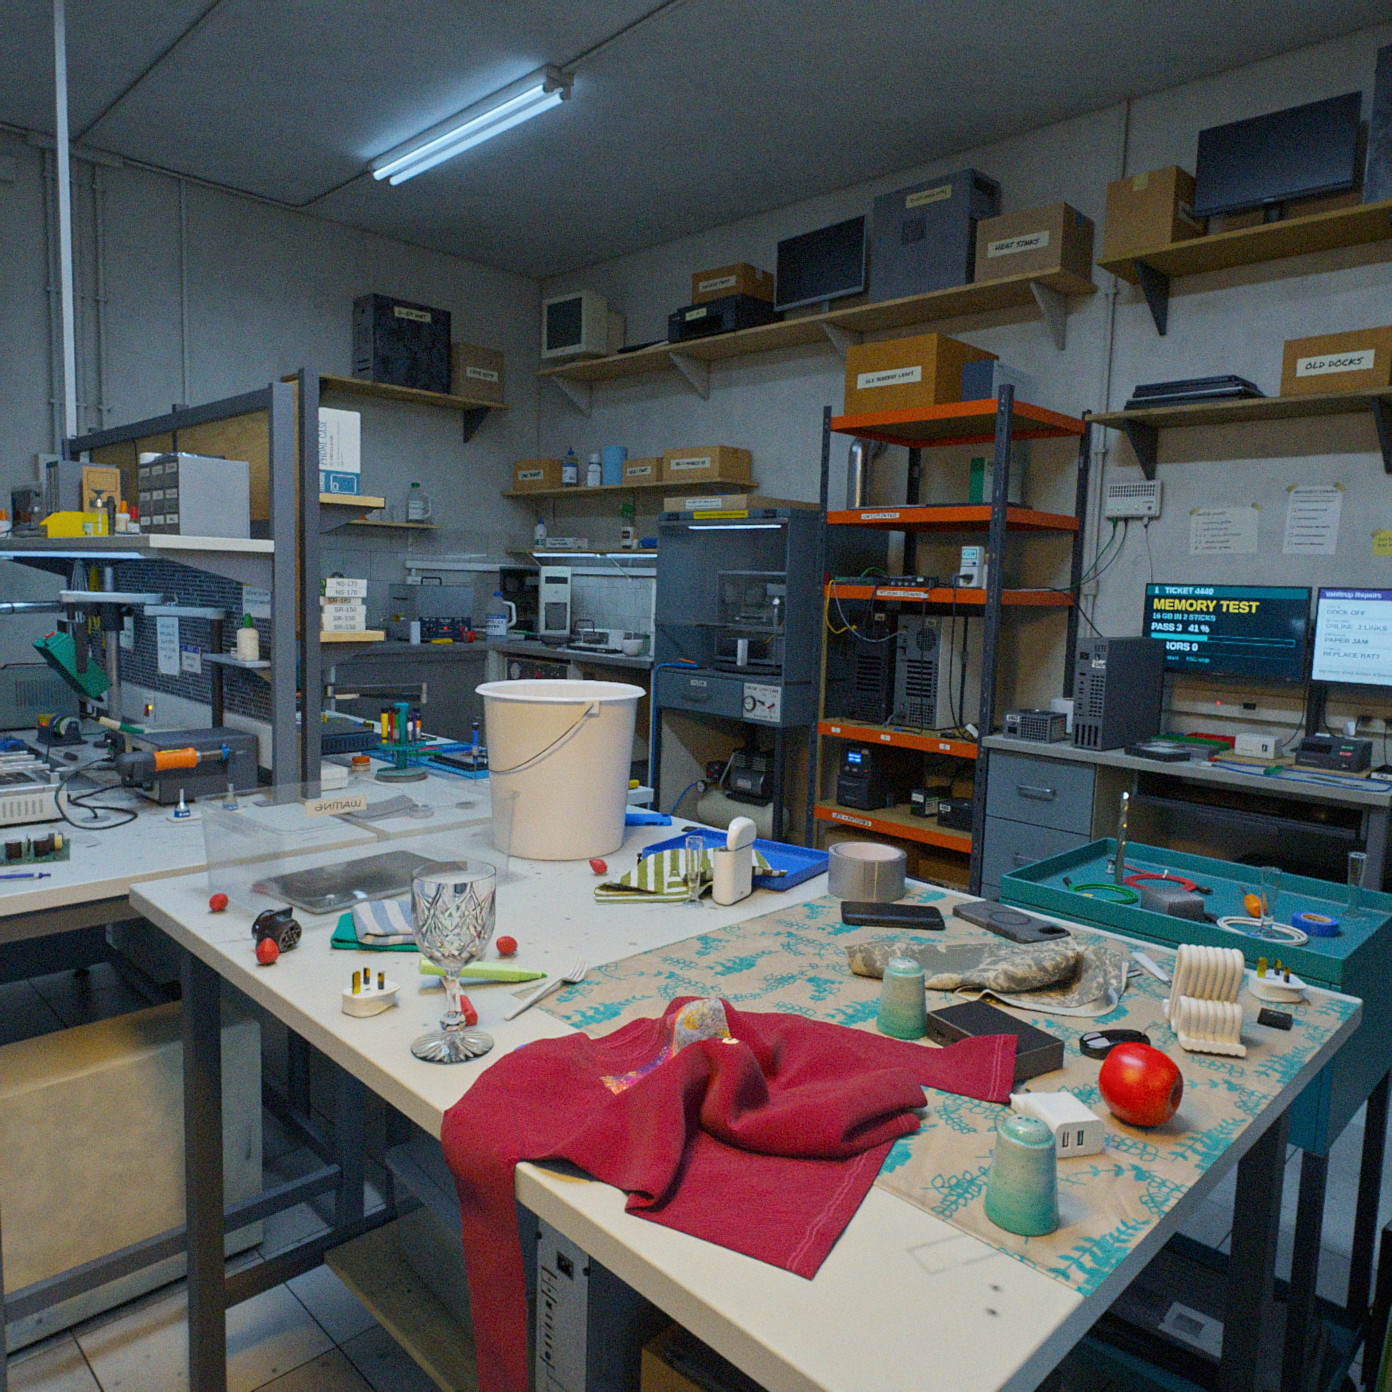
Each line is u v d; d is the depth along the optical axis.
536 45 3.311
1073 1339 0.651
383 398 5.312
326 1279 1.816
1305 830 2.678
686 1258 0.683
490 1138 0.814
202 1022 1.441
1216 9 2.987
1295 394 3.014
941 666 3.673
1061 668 3.827
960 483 4.085
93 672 2.220
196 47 3.393
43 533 2.349
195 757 1.970
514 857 1.641
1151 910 1.491
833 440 4.514
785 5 3.037
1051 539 3.829
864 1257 0.689
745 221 4.810
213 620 2.213
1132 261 3.320
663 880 1.488
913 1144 0.830
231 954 1.192
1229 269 3.354
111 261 4.384
